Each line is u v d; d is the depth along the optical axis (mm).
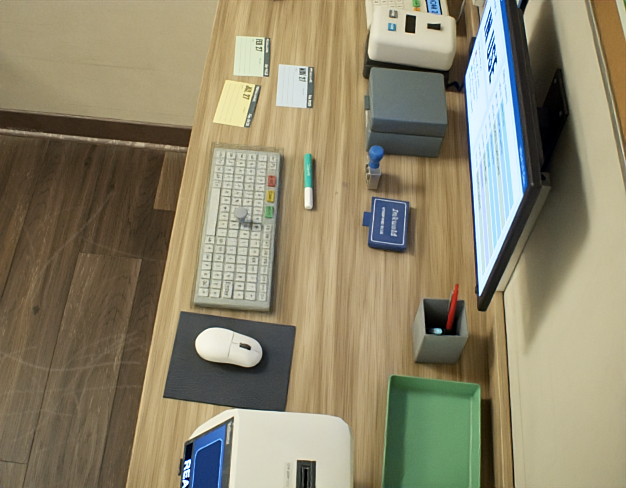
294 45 2065
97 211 2674
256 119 1913
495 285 1338
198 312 1614
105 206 2688
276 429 1269
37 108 2756
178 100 2696
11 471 2158
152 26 2477
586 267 1195
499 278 1324
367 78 2009
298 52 2051
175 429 1472
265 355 1569
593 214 1190
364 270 1700
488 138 1440
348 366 1572
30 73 2641
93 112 2757
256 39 2065
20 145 2806
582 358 1167
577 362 1184
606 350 1083
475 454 1464
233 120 1904
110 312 2467
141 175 2772
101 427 2257
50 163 2771
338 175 1837
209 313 1614
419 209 1800
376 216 1758
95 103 2725
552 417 1259
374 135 1840
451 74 2050
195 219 1740
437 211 1801
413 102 1837
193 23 2461
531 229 1477
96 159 2796
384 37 1921
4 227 2609
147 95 2687
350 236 1746
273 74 2000
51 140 2828
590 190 1212
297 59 2037
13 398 2281
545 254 1392
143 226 2655
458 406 1536
